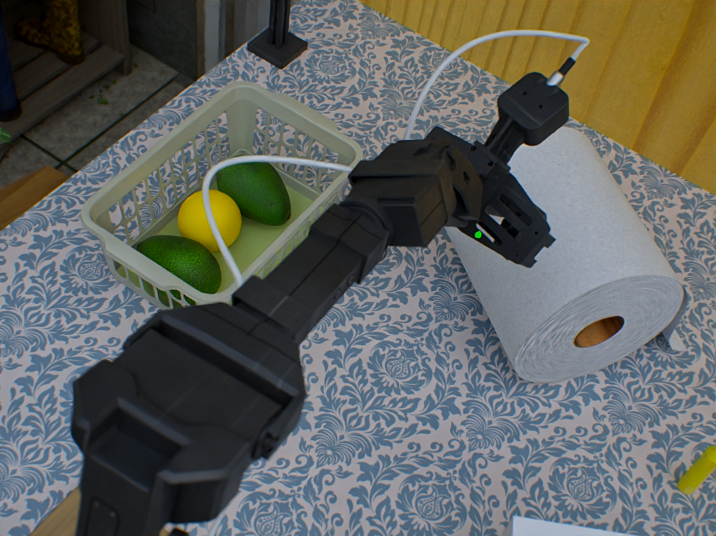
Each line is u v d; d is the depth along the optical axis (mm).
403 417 1023
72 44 2249
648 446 1037
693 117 1218
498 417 1036
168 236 1057
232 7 2356
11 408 977
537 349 985
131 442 510
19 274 1073
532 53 1301
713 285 1181
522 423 1035
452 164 756
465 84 1345
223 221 1073
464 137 1283
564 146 1027
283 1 1263
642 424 1052
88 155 2223
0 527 905
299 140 1244
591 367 1069
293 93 1294
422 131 1280
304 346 1061
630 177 1274
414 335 1086
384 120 1284
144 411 504
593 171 1018
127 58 2350
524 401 1052
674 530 983
